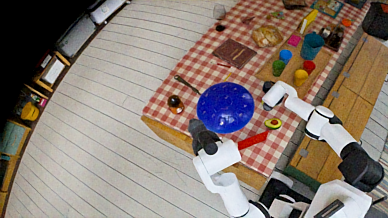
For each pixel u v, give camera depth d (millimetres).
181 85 1251
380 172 815
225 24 1264
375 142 2149
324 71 1329
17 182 1777
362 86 1668
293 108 983
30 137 1785
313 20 1247
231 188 707
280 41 1272
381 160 2145
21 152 1772
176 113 1239
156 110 1241
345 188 776
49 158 1837
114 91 1902
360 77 1664
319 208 789
